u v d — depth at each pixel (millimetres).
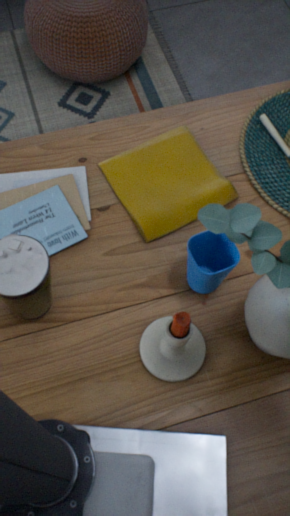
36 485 275
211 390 674
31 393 669
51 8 1685
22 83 1921
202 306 728
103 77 1841
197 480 614
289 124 878
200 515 597
